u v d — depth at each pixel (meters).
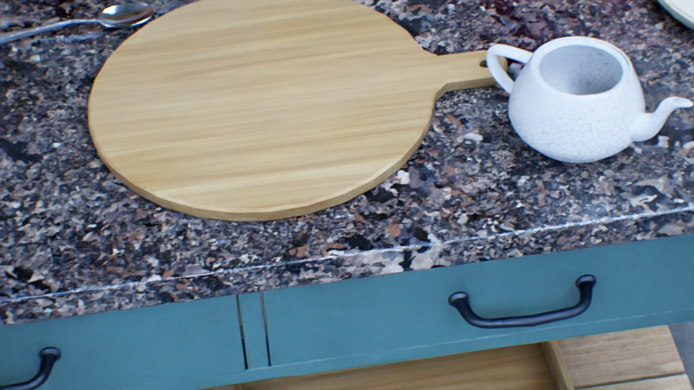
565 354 2.200
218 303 1.512
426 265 1.460
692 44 1.634
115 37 1.691
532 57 1.498
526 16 1.683
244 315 1.531
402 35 1.643
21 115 1.603
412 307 1.553
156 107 1.577
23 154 1.559
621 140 1.477
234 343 1.553
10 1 1.749
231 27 1.667
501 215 1.463
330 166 1.500
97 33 1.698
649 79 1.596
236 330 1.541
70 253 1.455
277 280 1.446
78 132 1.580
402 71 1.600
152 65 1.627
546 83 1.473
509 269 1.536
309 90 1.585
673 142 1.525
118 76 1.616
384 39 1.639
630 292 1.582
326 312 1.541
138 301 1.440
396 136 1.527
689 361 2.469
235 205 1.467
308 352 1.577
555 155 1.484
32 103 1.617
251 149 1.524
